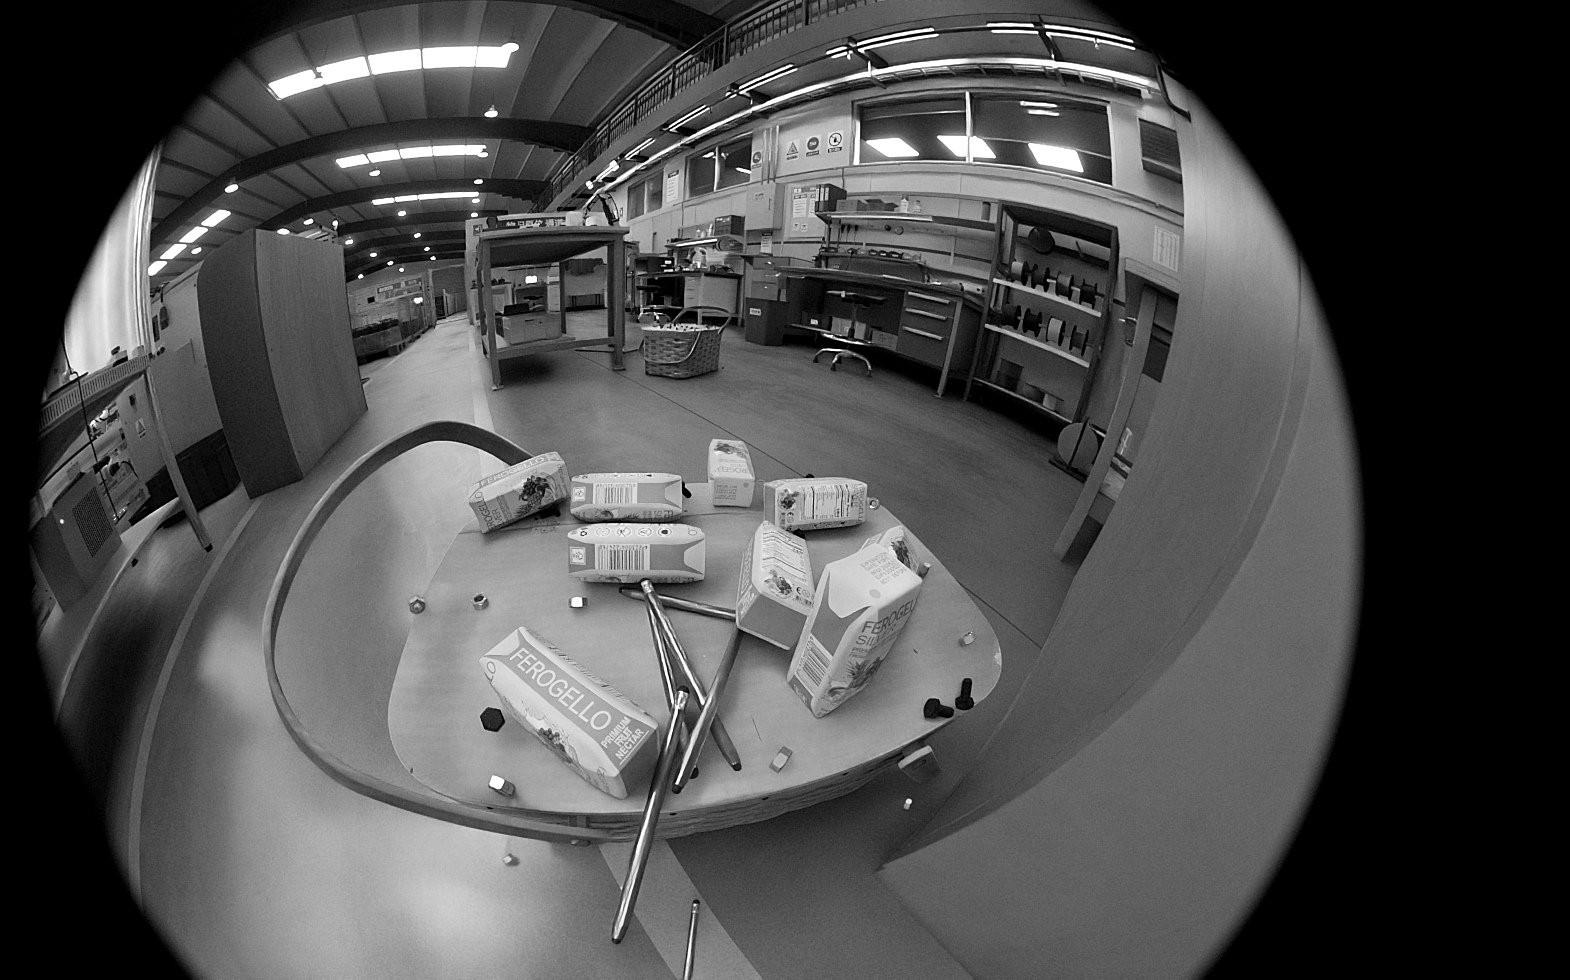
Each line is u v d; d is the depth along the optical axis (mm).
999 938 146
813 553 347
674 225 5442
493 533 348
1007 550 828
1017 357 2197
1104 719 116
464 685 214
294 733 91
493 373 1766
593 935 249
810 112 2523
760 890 300
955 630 270
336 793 296
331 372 1231
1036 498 1124
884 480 1094
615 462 1083
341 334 1294
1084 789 114
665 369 1960
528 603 278
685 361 1877
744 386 1899
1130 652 131
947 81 1245
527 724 175
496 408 1531
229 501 870
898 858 262
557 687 173
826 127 2511
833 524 362
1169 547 136
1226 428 73
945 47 921
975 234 2017
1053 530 938
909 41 1038
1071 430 1377
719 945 249
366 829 276
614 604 284
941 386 2312
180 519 728
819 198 2810
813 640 191
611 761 148
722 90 2697
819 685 195
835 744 198
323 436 1183
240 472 807
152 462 627
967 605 294
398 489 935
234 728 287
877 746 196
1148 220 705
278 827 215
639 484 339
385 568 663
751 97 2692
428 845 289
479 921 234
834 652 178
